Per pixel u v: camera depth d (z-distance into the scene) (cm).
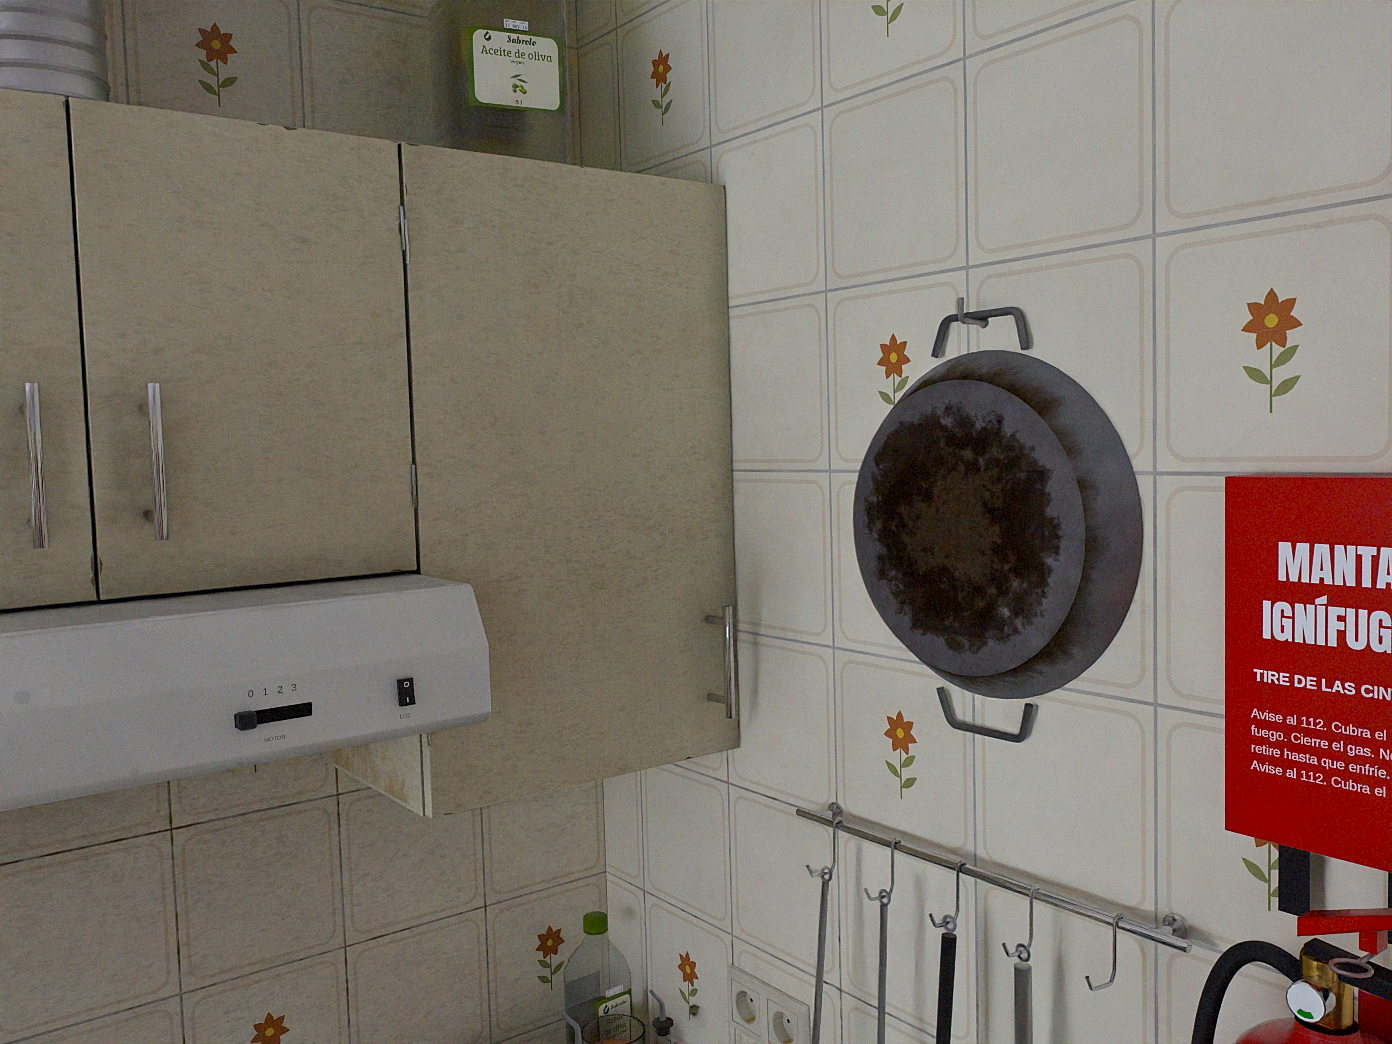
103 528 103.8
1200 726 99.1
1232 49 93.3
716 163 145.4
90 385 102.8
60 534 101.8
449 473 123.5
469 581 125.3
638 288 136.9
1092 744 107.6
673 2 150.3
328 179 114.7
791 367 136.8
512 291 127.1
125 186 103.9
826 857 137.3
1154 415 100.6
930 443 114.6
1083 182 104.7
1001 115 111.2
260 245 111.1
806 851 140.1
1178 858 101.4
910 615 118.1
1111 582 102.6
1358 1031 81.1
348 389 116.6
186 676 94.5
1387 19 84.2
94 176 102.4
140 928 137.6
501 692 128.0
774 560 141.4
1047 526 104.4
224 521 110.0
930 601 115.9
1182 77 96.7
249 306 110.7
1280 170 90.9
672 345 140.1
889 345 124.4
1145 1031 105.1
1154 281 99.9
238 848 144.1
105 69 112.1
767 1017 146.5
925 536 115.9
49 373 100.9
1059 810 110.9
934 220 118.5
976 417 109.9
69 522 102.2
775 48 135.6
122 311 104.1
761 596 143.8
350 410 116.8
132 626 94.1
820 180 131.1
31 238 99.7
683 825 159.9
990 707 116.7
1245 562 90.7
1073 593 103.0
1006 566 108.3
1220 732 97.7
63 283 101.3
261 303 111.3
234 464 110.3
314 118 146.5
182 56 137.0
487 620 126.7
